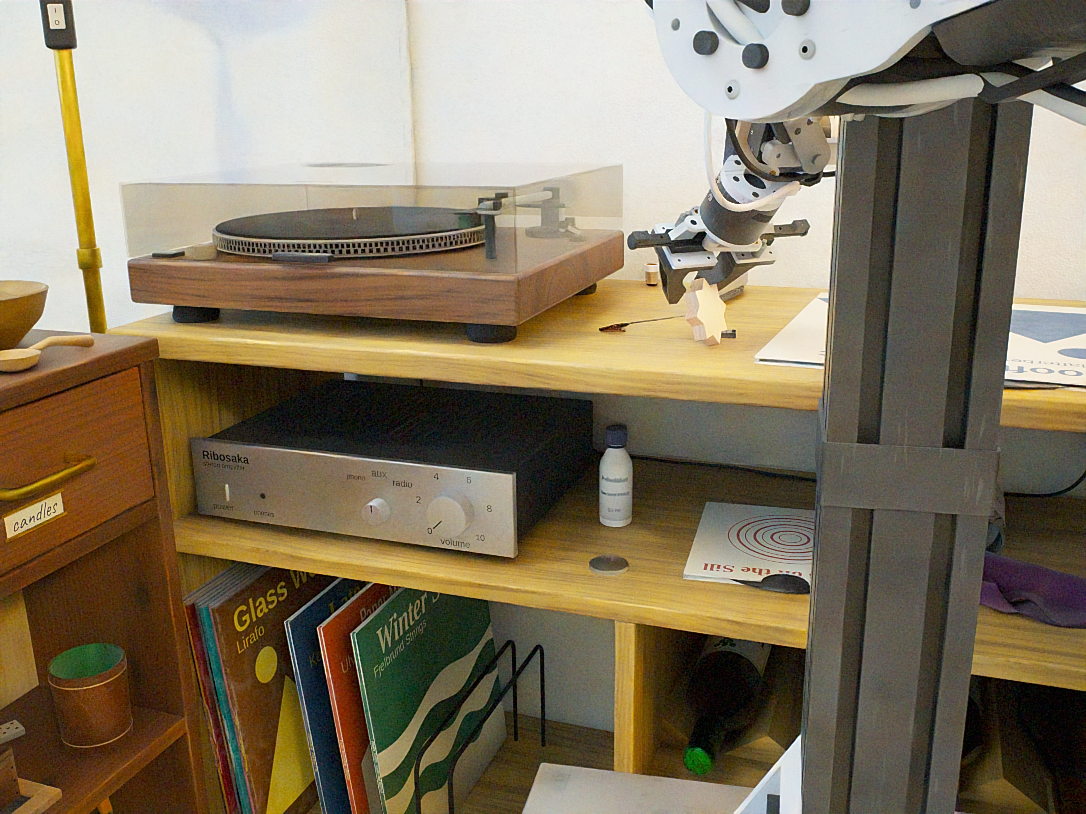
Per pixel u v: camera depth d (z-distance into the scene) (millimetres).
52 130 1539
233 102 1422
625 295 1178
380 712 1130
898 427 387
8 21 1514
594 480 1242
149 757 1052
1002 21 201
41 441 887
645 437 1348
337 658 1127
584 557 1034
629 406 1344
